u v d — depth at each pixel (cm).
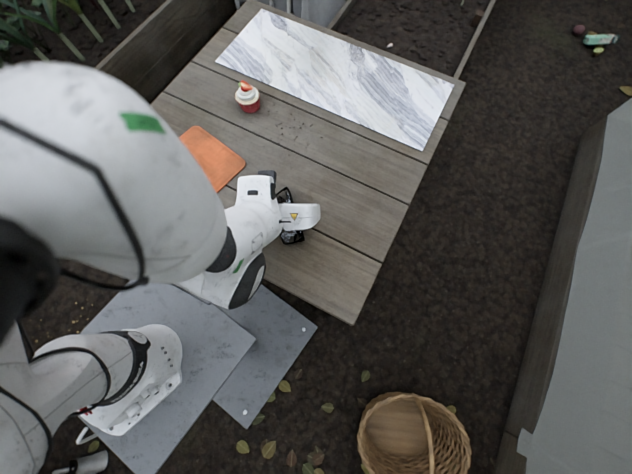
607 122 151.9
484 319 133.0
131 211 14.3
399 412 119.0
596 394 91.7
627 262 102.8
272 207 47.4
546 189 156.4
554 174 159.7
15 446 25.4
